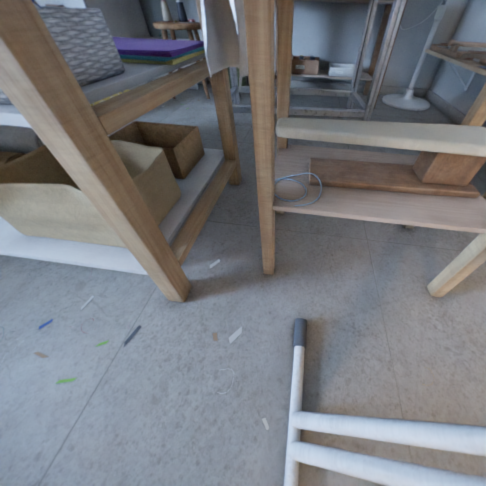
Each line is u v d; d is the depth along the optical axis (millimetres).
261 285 583
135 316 516
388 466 255
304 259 648
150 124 762
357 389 429
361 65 1421
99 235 486
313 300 557
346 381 437
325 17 1683
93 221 454
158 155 515
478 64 991
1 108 241
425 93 1936
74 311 520
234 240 693
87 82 316
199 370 443
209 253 653
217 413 397
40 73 207
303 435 380
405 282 603
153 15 1812
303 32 1762
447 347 488
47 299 539
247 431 382
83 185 292
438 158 429
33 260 618
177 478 341
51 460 351
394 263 647
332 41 1777
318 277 606
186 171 703
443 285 533
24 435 370
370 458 272
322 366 455
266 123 312
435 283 560
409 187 461
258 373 443
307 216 783
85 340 476
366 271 625
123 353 461
